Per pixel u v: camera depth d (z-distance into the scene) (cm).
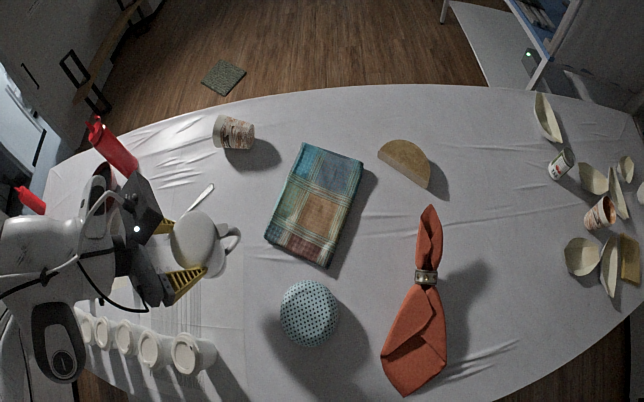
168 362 41.6
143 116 169.6
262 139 67.0
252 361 48.1
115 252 21.7
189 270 32.6
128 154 59.5
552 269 54.6
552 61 84.2
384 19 201.6
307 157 63.3
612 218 50.1
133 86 185.6
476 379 46.6
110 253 19.8
